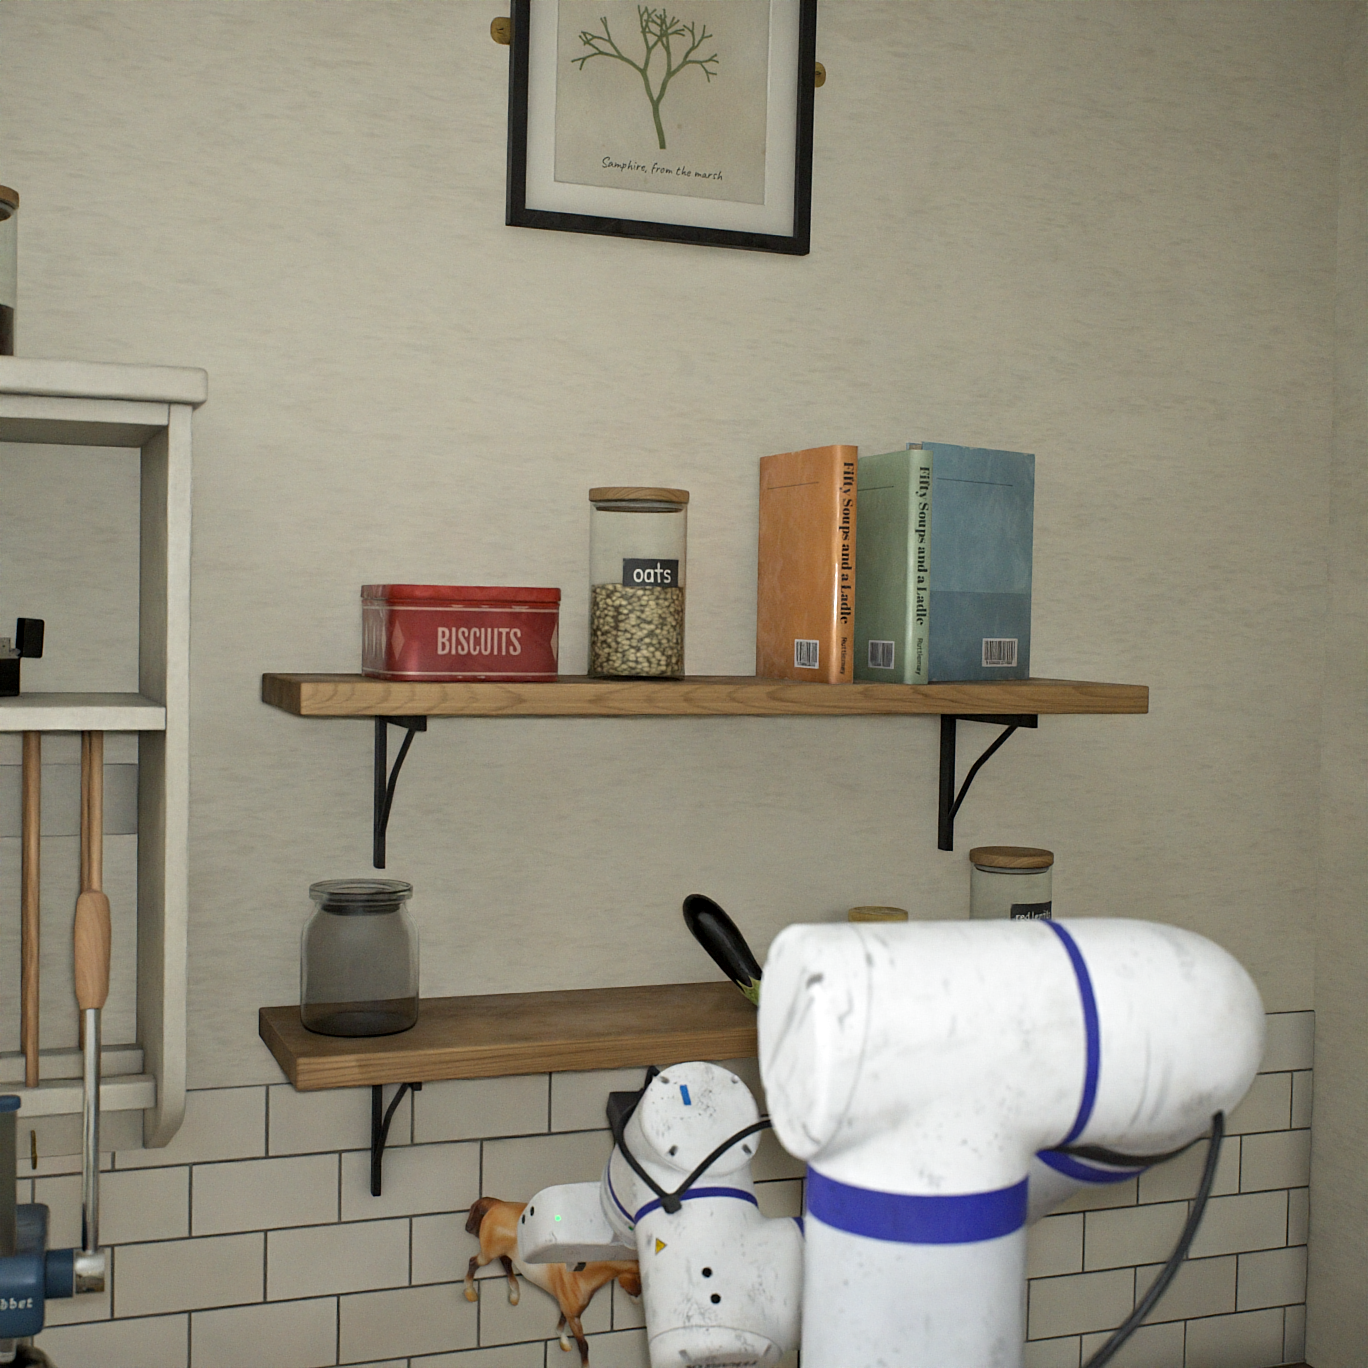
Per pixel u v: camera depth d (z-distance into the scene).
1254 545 2.358
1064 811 2.276
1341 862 2.373
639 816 2.082
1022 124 2.216
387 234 1.956
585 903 2.064
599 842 2.067
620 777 2.072
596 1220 1.644
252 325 1.911
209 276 1.894
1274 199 2.347
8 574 1.839
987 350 2.212
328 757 1.957
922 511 1.953
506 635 1.803
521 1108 2.039
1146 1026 0.972
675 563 1.904
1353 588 2.354
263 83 1.905
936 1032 0.947
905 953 0.968
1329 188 2.376
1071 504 2.262
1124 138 2.266
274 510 1.927
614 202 2.034
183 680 1.639
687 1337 1.423
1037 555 2.248
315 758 1.953
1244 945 2.379
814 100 2.121
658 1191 1.484
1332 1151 2.386
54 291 1.843
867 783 2.180
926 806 2.209
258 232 1.910
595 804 2.063
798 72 2.101
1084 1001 0.970
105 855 1.882
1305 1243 2.422
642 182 2.046
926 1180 0.951
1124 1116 0.982
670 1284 1.451
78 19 1.840
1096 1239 2.308
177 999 1.649
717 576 2.103
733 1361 1.438
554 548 2.035
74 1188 1.877
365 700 1.732
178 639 1.636
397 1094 1.868
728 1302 1.435
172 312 1.883
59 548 1.854
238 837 1.928
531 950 2.044
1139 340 2.286
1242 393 2.342
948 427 2.198
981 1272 0.959
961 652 2.082
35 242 1.835
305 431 1.935
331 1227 1.970
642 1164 1.518
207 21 1.883
